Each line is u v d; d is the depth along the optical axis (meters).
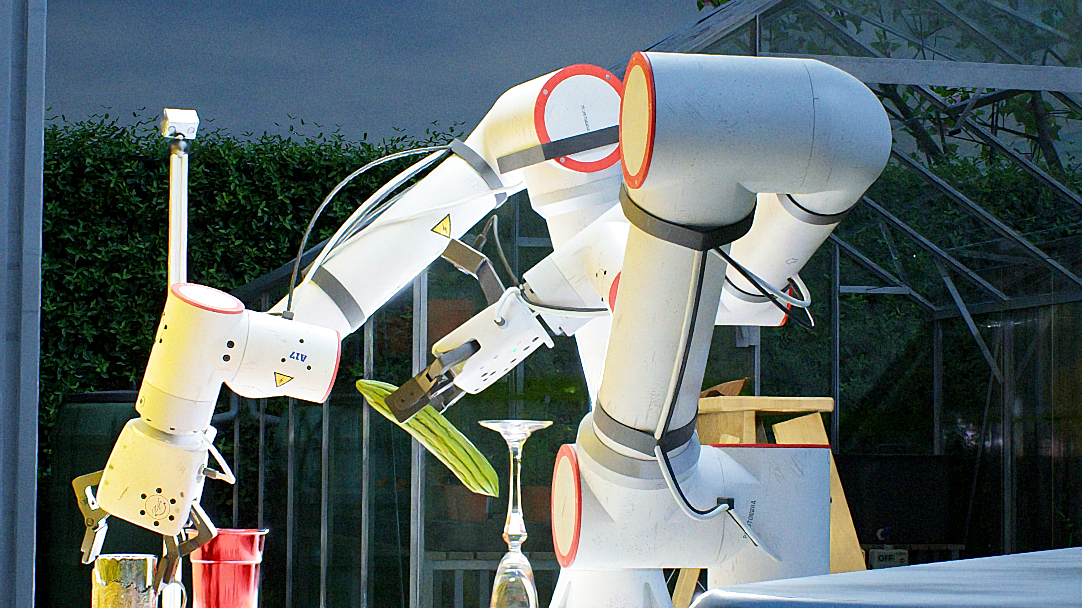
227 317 2.745
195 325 2.736
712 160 2.214
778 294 2.337
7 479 1.963
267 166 9.173
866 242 9.710
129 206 9.082
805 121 2.219
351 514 7.292
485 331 2.686
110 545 8.342
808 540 2.481
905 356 9.716
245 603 2.883
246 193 9.122
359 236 2.937
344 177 9.262
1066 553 0.731
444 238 2.959
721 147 2.209
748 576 2.474
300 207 9.212
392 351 6.775
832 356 9.389
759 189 2.255
